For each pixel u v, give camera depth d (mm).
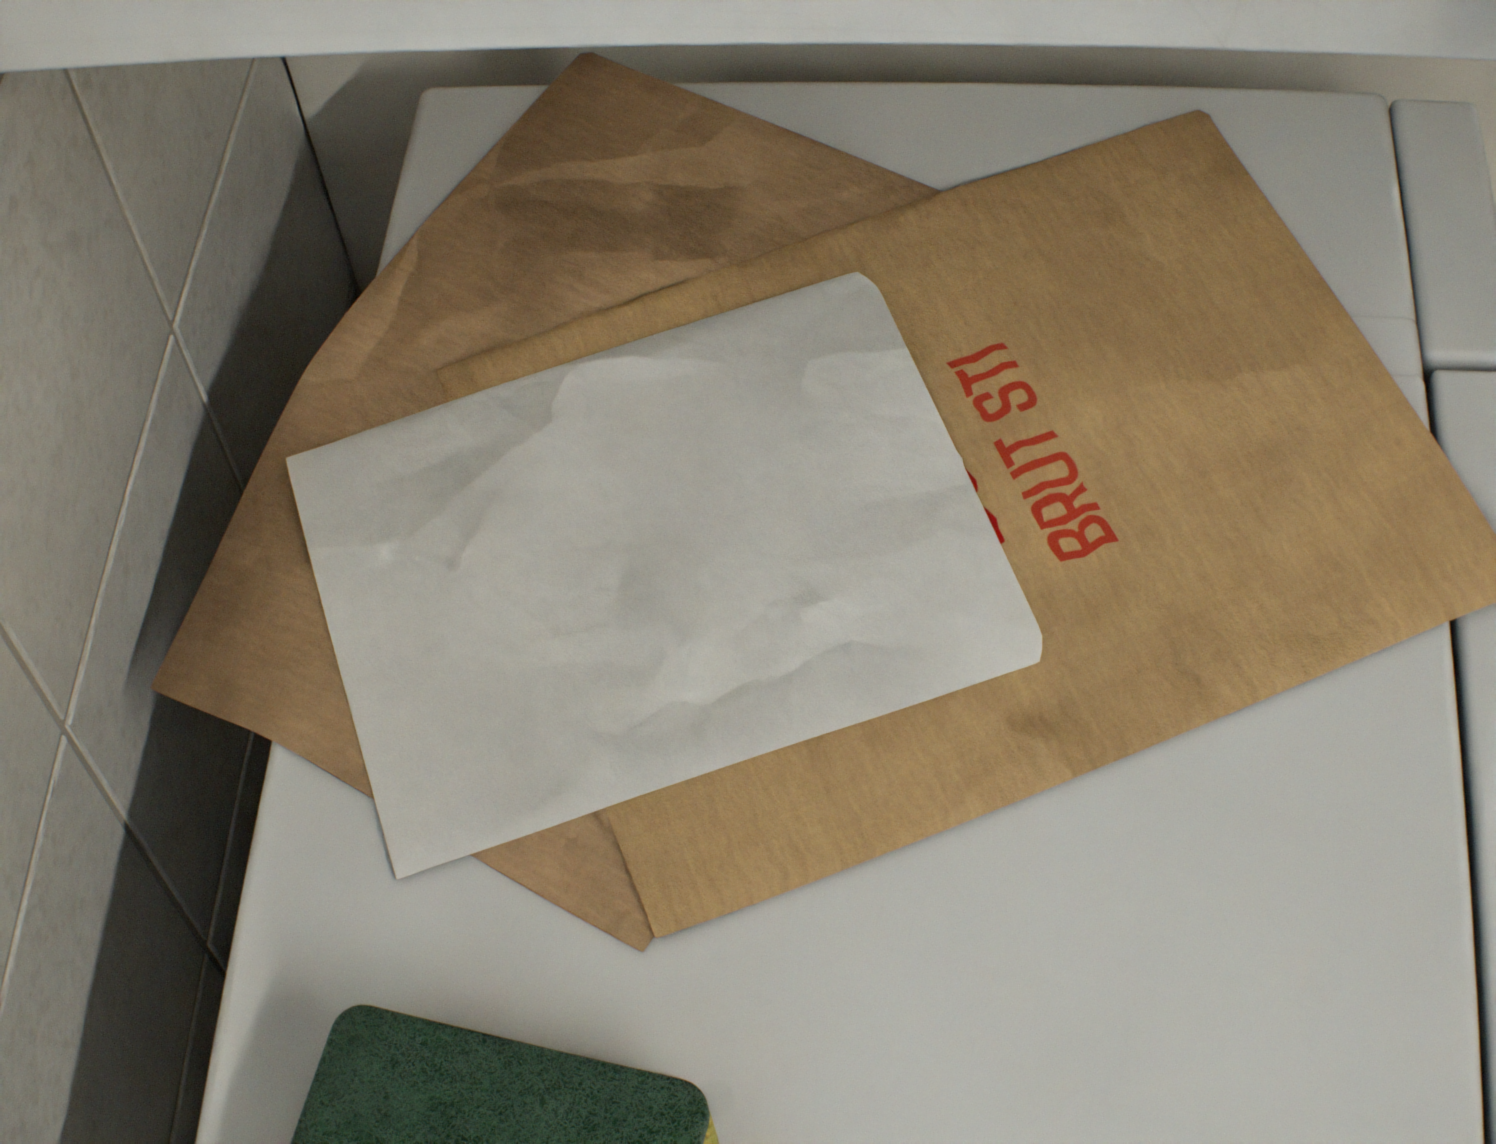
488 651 639
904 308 695
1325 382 668
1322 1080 553
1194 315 686
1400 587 628
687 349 691
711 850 600
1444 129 726
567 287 712
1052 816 600
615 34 379
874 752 614
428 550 659
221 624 674
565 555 654
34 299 634
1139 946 578
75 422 667
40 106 630
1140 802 600
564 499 665
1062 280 696
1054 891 588
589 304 708
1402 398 663
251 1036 583
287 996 589
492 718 627
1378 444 655
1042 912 585
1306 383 669
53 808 654
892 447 665
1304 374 671
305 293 887
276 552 674
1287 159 721
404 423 685
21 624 631
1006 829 599
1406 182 715
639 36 379
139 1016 721
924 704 621
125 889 711
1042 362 679
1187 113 732
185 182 751
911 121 741
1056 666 624
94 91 669
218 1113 572
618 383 686
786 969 583
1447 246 698
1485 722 606
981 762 609
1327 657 617
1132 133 729
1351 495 646
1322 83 818
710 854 599
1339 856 586
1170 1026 565
